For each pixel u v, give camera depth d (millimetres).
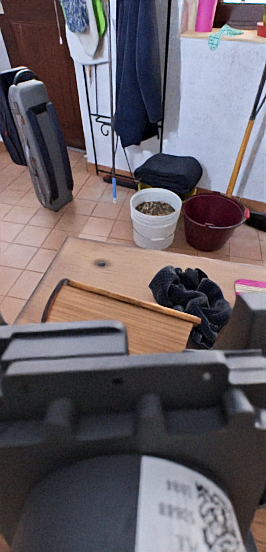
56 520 53
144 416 55
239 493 71
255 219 1789
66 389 58
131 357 58
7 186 2161
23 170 2347
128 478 56
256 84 1459
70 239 531
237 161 1590
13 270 1530
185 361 56
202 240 1569
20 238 1723
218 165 1836
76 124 2481
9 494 66
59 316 168
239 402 56
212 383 59
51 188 1740
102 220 1866
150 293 441
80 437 58
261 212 1780
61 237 1735
